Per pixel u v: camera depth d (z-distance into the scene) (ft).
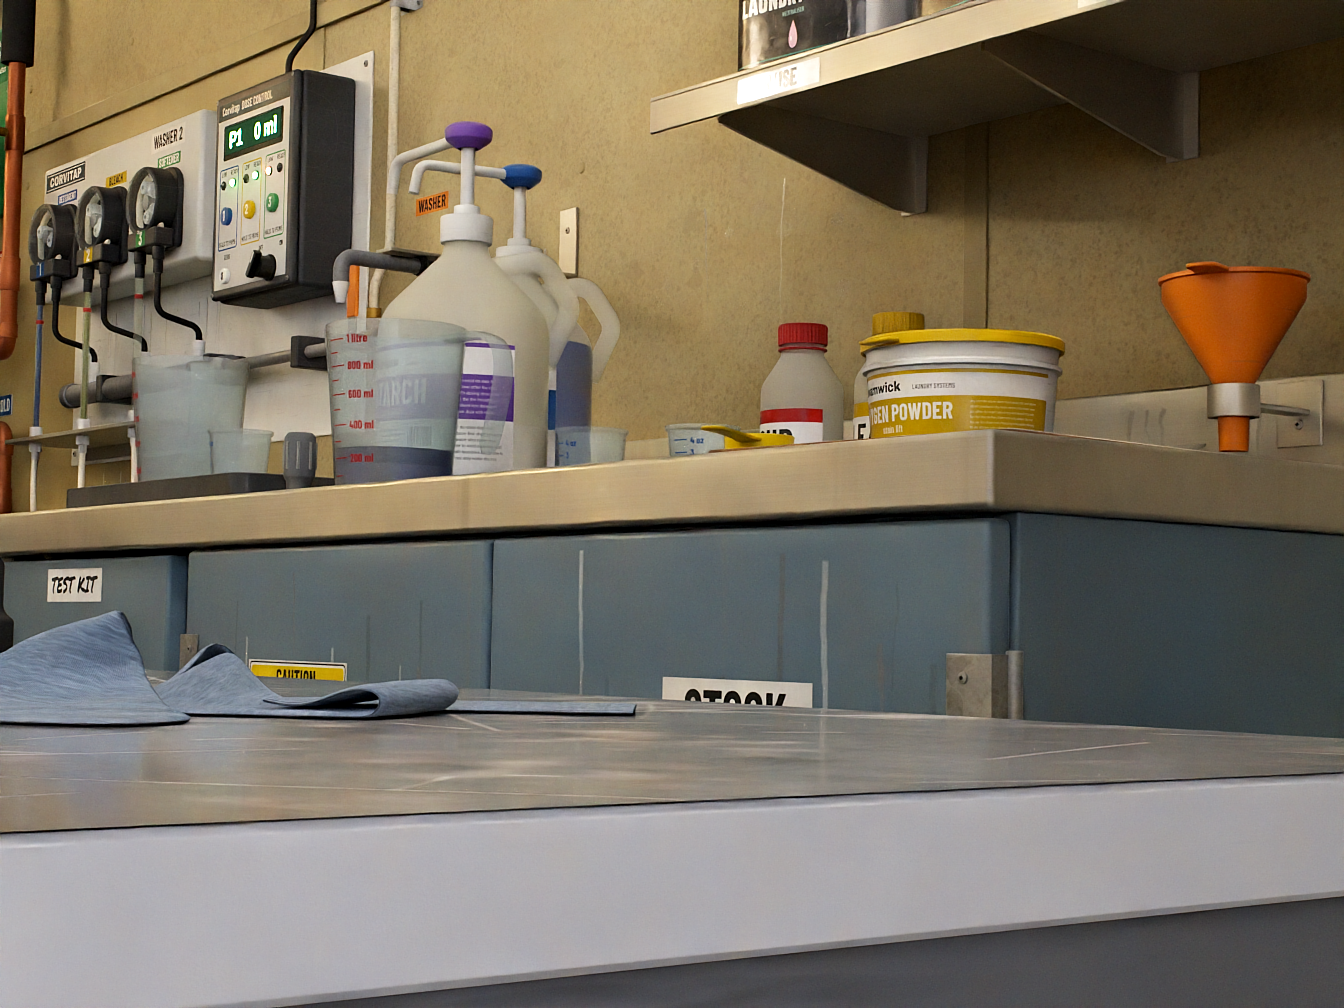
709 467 4.014
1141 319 5.819
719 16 7.320
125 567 6.084
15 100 11.805
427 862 1.012
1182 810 1.355
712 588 4.008
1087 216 5.988
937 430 5.103
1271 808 1.410
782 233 7.003
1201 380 5.651
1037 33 5.376
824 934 1.165
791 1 5.981
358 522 5.019
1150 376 5.784
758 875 1.137
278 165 9.086
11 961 0.888
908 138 6.508
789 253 6.970
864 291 6.682
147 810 1.001
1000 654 3.470
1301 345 5.414
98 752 1.442
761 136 6.132
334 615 5.110
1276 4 5.101
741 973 1.170
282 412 9.596
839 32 5.842
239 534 5.486
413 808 1.036
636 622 4.185
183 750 1.480
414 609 4.829
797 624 3.817
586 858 1.069
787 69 5.673
